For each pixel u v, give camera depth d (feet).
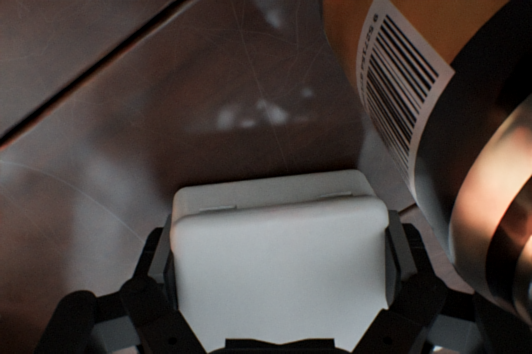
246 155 0.617
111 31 0.488
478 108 0.222
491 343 0.430
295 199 0.596
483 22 0.235
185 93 0.546
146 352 0.460
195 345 0.424
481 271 0.247
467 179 0.227
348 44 0.375
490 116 0.215
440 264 0.833
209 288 0.560
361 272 0.578
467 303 0.491
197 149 0.599
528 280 0.219
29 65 0.498
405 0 0.296
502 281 0.236
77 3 0.466
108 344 0.512
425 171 0.265
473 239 0.237
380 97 0.319
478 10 0.241
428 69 0.262
